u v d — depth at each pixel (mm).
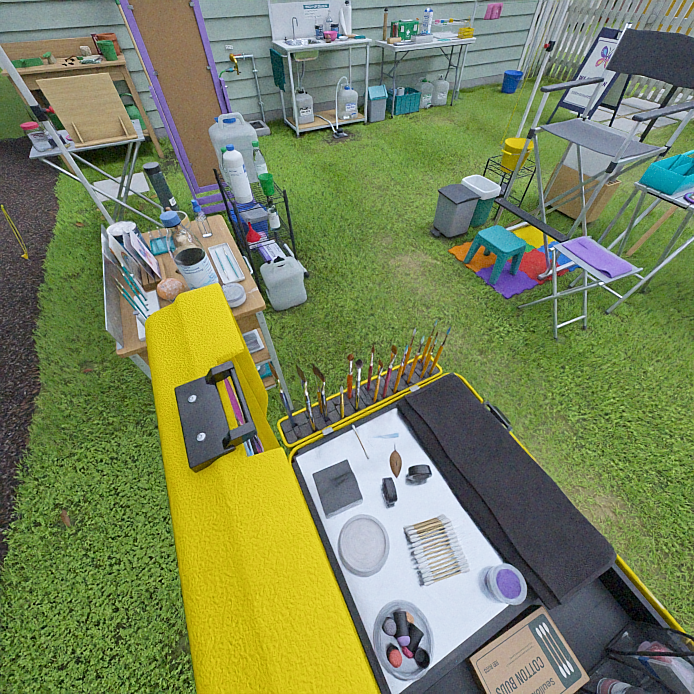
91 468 1378
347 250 2320
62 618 1054
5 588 1120
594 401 1576
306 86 3920
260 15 3301
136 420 1518
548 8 4630
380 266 2248
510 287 2091
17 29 2675
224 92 2062
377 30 3862
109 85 1742
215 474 162
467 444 555
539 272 2187
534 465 532
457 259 2294
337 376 1671
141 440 1440
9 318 1933
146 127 3163
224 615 130
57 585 1124
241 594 133
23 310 1975
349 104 3790
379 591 449
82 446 1420
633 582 460
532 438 1458
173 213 793
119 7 2740
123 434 1447
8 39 2693
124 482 1320
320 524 501
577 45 4838
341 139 3741
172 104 2006
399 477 545
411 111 4308
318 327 1883
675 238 1591
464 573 461
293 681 115
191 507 155
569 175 2489
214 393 185
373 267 2196
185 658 996
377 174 3161
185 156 2224
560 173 2542
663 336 1838
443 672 401
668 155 3434
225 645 124
